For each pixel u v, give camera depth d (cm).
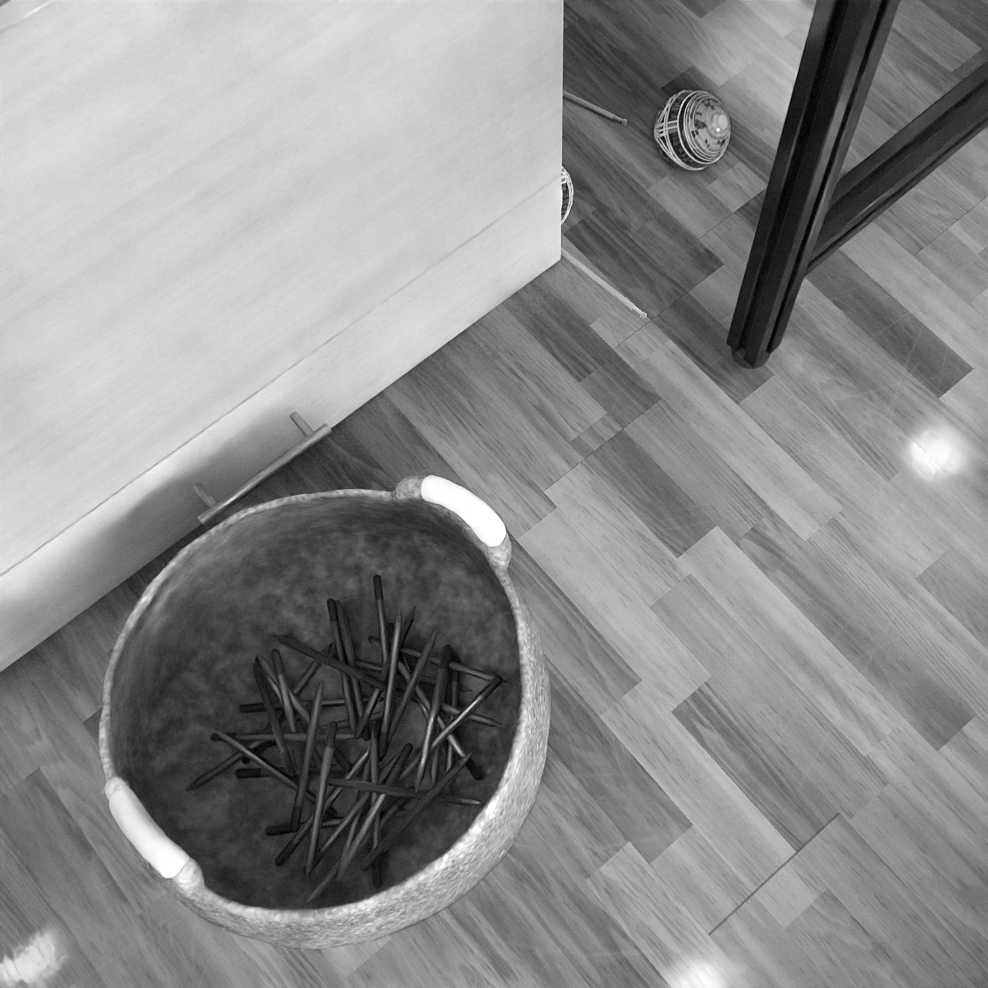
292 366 126.1
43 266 91.3
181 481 127.8
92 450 112.9
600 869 131.2
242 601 138.4
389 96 104.0
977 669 138.3
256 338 117.5
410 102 106.6
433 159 115.4
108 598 144.4
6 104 78.4
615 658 139.9
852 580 142.7
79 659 141.6
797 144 115.5
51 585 125.6
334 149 104.3
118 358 105.5
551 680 139.2
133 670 125.0
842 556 143.8
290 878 129.7
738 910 129.2
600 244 161.2
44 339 97.3
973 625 140.2
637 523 146.1
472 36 105.6
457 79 108.7
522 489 148.2
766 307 138.9
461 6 101.7
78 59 79.6
